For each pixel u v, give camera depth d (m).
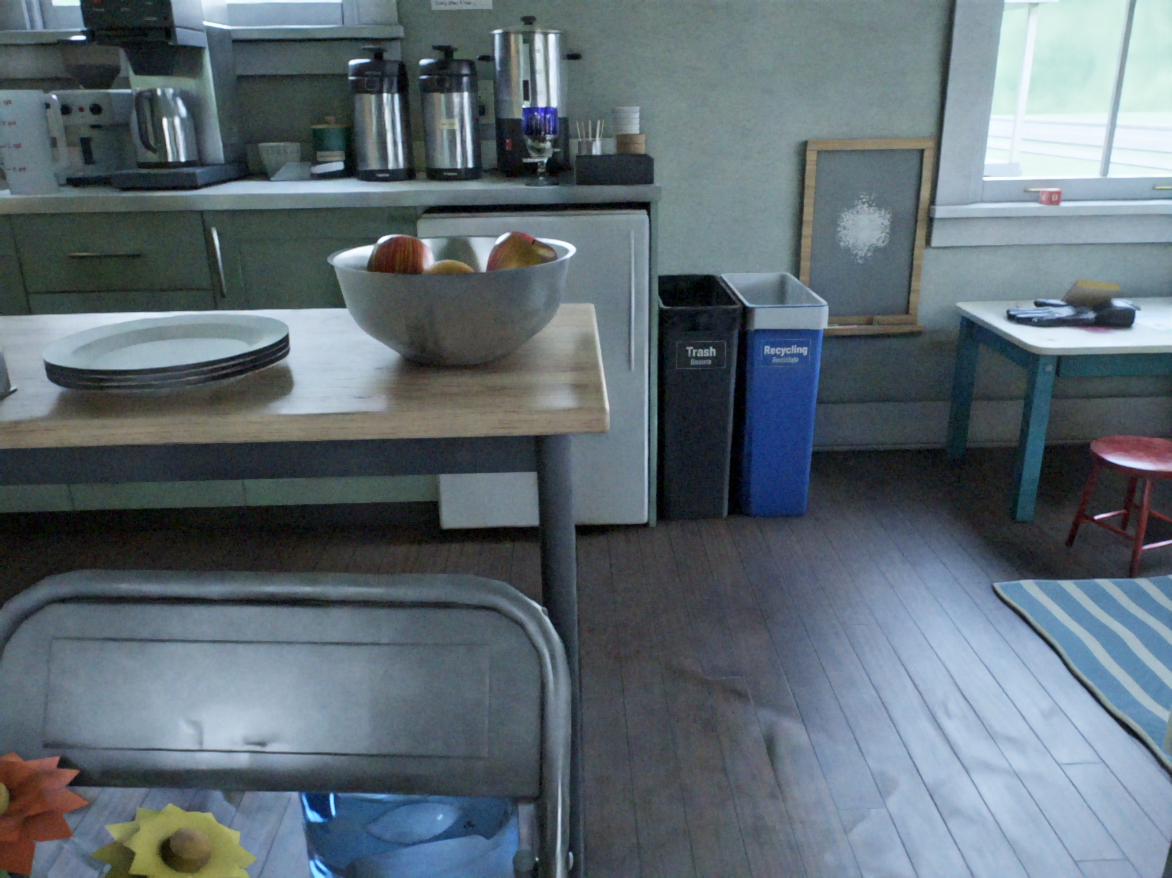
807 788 1.602
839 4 2.664
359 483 2.487
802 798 1.580
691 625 2.099
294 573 0.727
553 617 0.924
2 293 2.290
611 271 2.270
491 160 2.760
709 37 2.682
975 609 2.145
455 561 2.406
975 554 2.398
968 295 2.960
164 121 2.276
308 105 2.710
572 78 2.708
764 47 2.696
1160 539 2.462
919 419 3.077
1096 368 2.439
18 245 2.252
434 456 0.871
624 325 2.316
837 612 2.142
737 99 2.741
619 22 2.661
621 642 2.038
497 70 2.454
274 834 1.521
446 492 2.452
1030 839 1.486
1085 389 3.079
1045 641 2.017
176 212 2.238
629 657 1.983
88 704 0.721
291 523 2.604
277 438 0.817
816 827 1.517
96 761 0.717
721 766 1.658
